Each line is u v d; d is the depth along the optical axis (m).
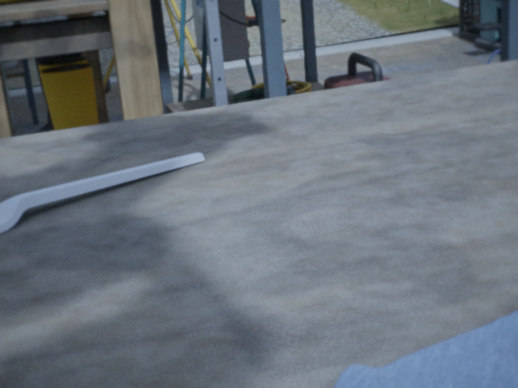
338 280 0.460
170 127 0.783
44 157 0.727
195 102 3.326
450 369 0.366
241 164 0.663
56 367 0.402
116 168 0.681
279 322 0.423
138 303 0.456
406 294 0.439
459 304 0.425
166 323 0.432
